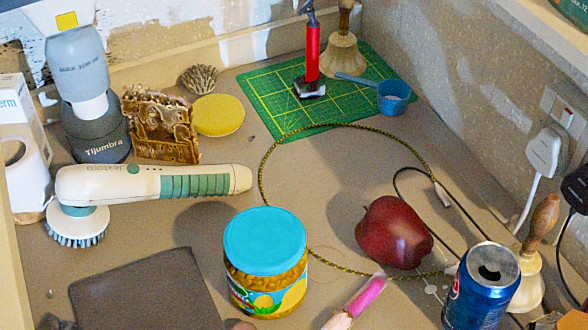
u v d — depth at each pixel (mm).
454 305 606
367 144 857
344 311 644
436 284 697
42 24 637
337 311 655
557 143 605
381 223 667
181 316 654
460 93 832
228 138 864
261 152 845
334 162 833
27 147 716
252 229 621
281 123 883
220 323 638
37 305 671
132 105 761
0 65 802
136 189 706
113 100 783
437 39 840
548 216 585
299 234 617
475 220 763
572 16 433
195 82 902
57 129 878
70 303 674
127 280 684
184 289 679
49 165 826
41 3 620
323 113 899
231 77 961
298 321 664
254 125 883
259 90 935
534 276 647
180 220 761
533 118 705
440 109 894
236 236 615
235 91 937
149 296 665
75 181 673
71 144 797
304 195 791
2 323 186
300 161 834
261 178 808
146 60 895
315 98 918
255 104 912
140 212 770
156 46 903
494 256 581
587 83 604
